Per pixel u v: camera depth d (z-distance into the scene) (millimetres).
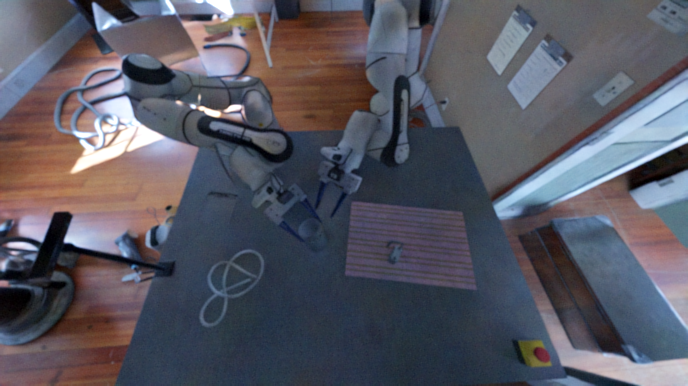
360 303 816
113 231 1794
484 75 1587
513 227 1840
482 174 1668
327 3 3656
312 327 777
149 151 2208
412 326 781
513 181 1355
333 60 3023
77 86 2701
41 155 2171
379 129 699
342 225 967
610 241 1434
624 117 842
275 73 2866
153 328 771
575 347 1420
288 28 3445
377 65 579
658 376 1363
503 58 1401
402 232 949
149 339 756
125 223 1829
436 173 1108
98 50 3095
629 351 1143
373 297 826
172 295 824
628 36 825
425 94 872
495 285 850
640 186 2052
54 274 1582
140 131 2341
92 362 1374
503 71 1408
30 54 2703
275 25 3488
